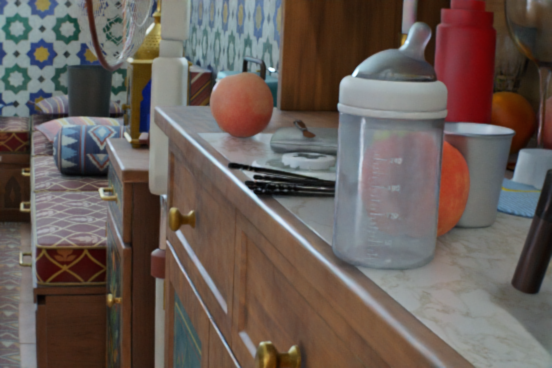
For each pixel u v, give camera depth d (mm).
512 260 684
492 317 555
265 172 821
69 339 2523
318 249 700
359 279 627
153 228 2077
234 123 1202
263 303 961
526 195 905
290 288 863
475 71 883
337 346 733
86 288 2513
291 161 994
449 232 763
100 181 3298
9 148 4492
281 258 873
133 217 2065
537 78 1326
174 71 1776
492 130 812
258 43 2979
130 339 2112
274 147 1105
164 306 1604
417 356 510
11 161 4498
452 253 698
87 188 3210
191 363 1391
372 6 1558
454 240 737
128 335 2109
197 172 1295
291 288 860
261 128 1217
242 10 3199
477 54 880
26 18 5030
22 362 2832
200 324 1277
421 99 623
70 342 2526
